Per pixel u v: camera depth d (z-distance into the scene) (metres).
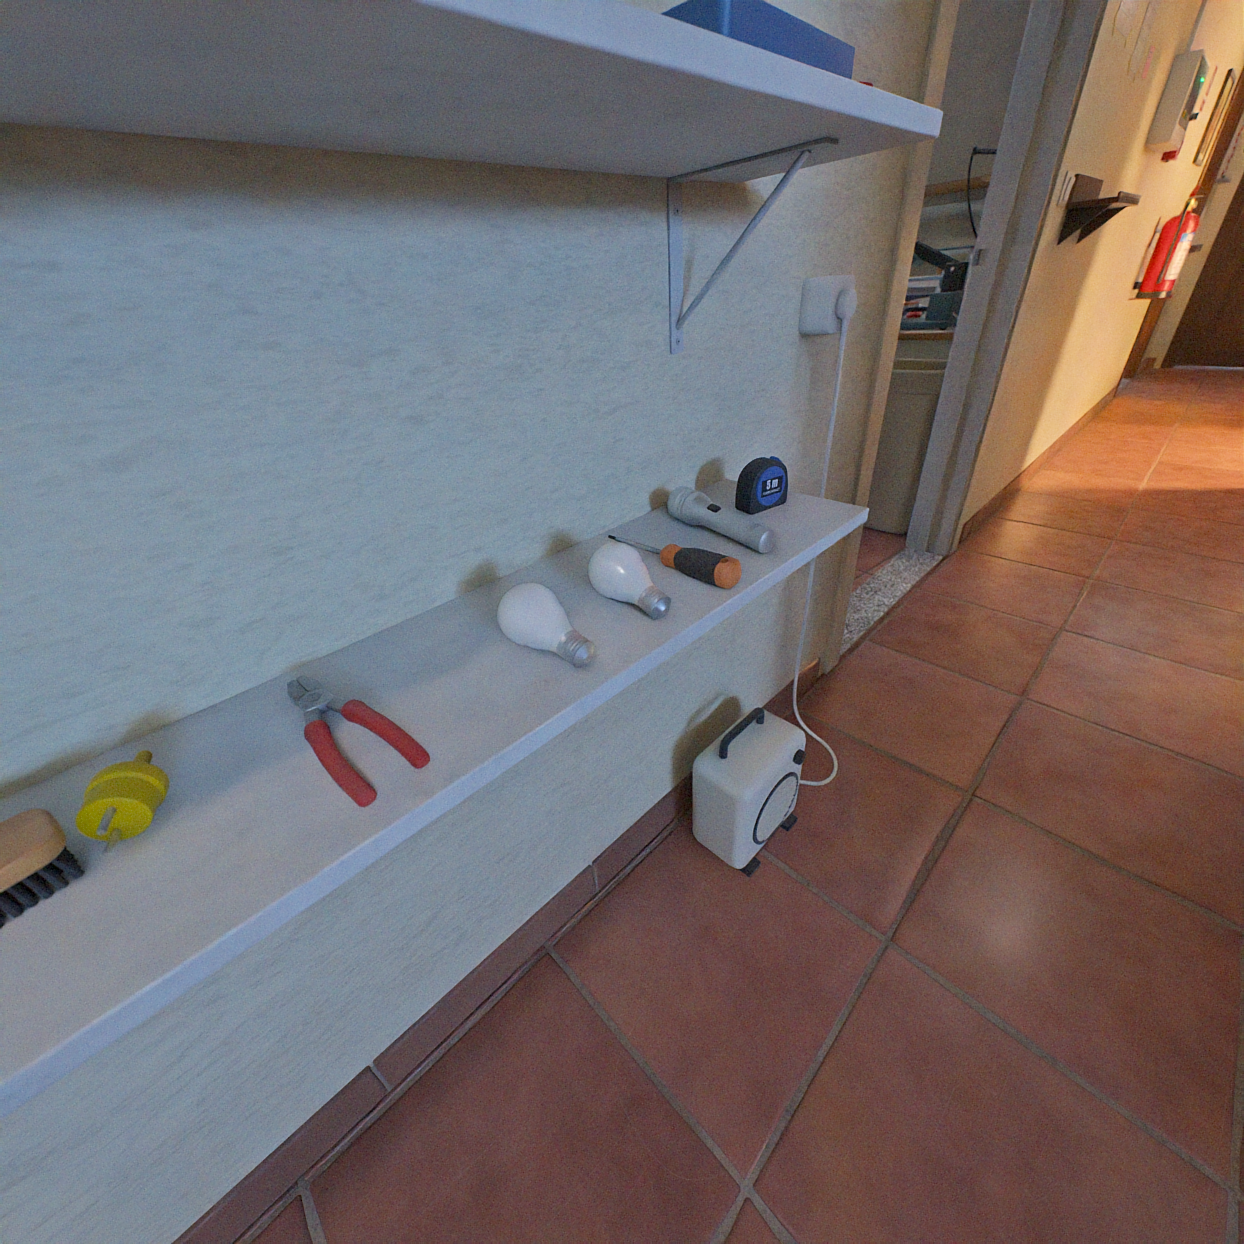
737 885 1.019
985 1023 0.807
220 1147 0.618
